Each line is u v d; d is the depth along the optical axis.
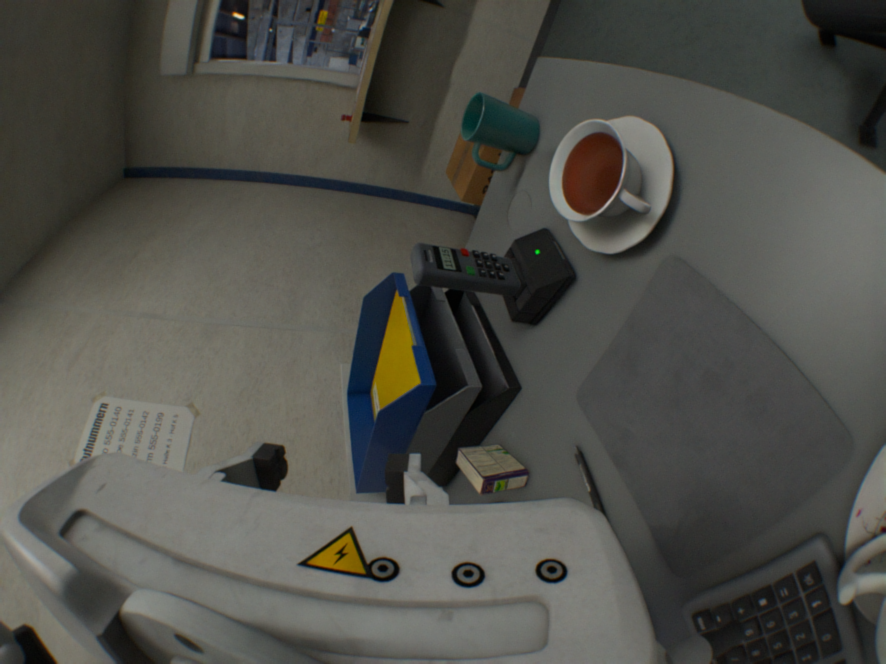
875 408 0.074
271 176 1.674
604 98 0.314
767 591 0.099
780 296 0.153
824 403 0.111
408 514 0.089
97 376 0.572
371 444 0.476
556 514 0.086
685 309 0.232
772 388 0.152
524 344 0.461
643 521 0.241
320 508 0.089
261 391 0.749
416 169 1.896
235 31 11.304
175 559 0.058
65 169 0.799
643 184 0.270
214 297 0.926
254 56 13.386
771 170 0.150
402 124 1.692
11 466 0.289
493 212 0.567
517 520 0.086
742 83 0.548
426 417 0.454
